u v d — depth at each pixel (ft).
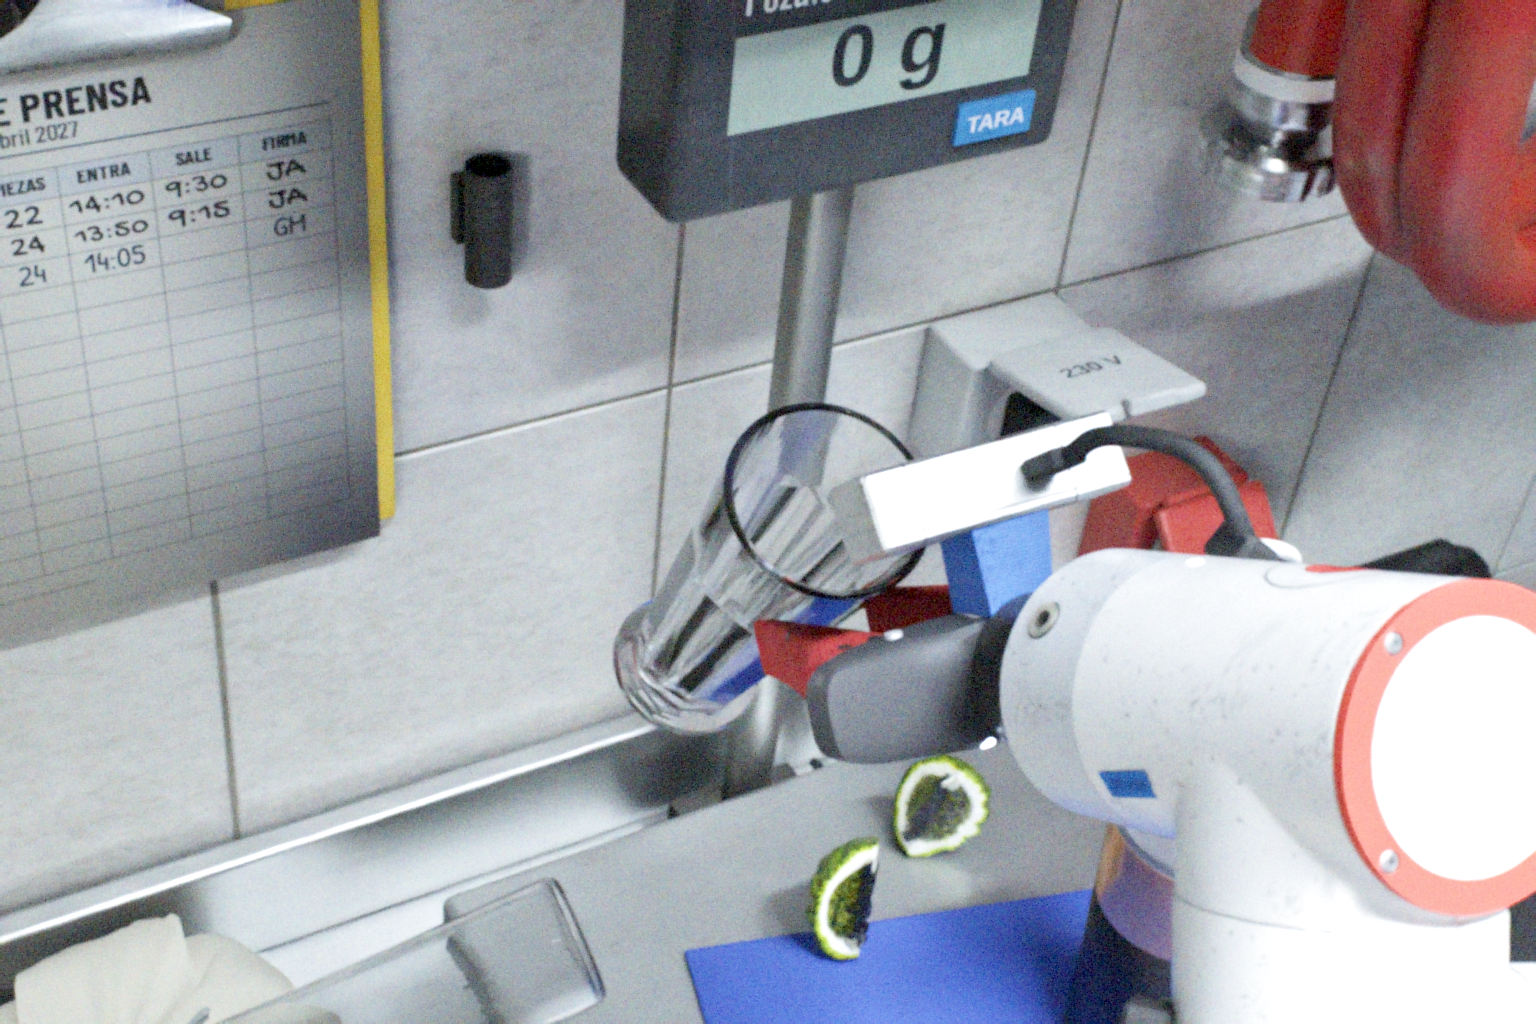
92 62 2.837
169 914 3.831
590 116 3.314
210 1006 3.557
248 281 3.152
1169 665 1.809
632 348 3.651
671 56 2.894
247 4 2.896
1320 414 4.772
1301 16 3.599
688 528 3.998
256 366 3.249
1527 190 4.058
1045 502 2.173
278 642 3.675
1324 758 1.635
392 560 3.685
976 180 3.802
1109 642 1.889
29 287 2.990
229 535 3.419
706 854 3.894
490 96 3.204
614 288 3.550
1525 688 1.696
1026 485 2.169
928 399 4.030
